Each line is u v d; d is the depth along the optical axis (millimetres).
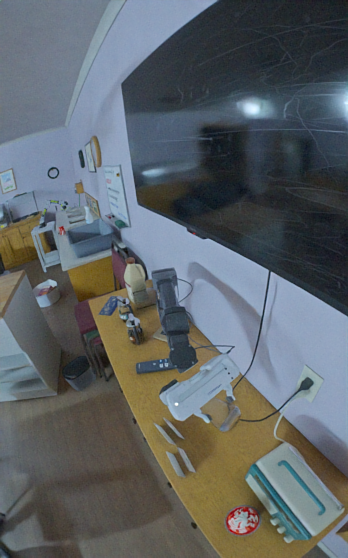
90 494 1046
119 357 1041
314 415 567
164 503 1013
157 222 1200
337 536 466
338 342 450
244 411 753
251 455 605
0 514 736
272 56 238
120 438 1430
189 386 531
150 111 635
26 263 4403
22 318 1556
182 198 658
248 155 385
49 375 1749
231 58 302
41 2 450
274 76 258
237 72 310
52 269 3957
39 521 804
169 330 568
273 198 374
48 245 4646
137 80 628
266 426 686
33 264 4295
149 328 1196
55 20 658
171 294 685
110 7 671
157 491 1086
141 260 1715
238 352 883
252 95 312
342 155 233
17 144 3809
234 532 348
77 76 1678
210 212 560
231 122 383
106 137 1582
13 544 586
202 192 560
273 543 337
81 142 2792
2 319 1268
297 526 291
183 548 743
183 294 1199
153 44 627
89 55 1250
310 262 349
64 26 754
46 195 4633
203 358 996
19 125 2793
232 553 334
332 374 482
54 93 1968
